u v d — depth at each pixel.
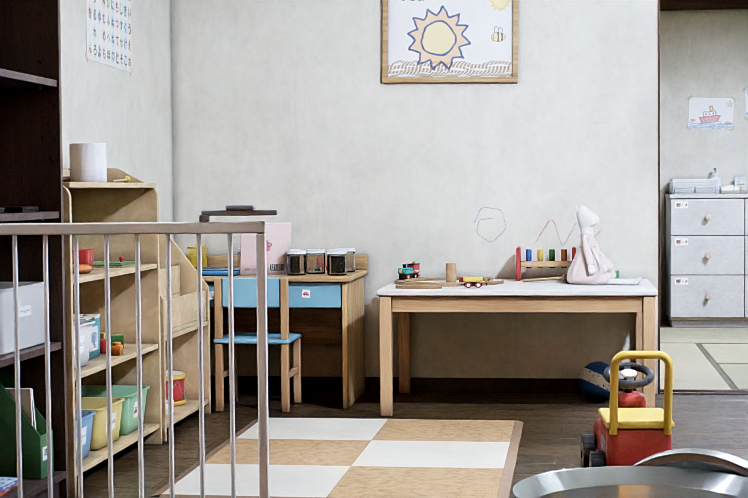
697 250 8.603
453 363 5.979
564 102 5.876
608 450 3.875
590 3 5.846
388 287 5.478
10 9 3.857
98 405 4.507
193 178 6.084
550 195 5.899
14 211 3.676
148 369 4.795
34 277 3.880
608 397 5.799
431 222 5.965
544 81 5.883
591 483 2.389
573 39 5.861
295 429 5.041
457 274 5.961
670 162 9.042
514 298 5.287
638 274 5.868
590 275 5.512
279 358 6.070
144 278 4.783
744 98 8.968
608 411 4.026
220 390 5.503
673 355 7.188
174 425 5.197
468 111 5.927
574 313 5.907
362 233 6.003
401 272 5.771
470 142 5.931
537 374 5.937
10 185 3.878
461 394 5.924
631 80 5.838
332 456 4.524
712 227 8.586
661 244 9.071
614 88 5.848
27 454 3.779
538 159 5.899
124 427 4.560
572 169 5.883
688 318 8.647
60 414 3.887
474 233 5.945
